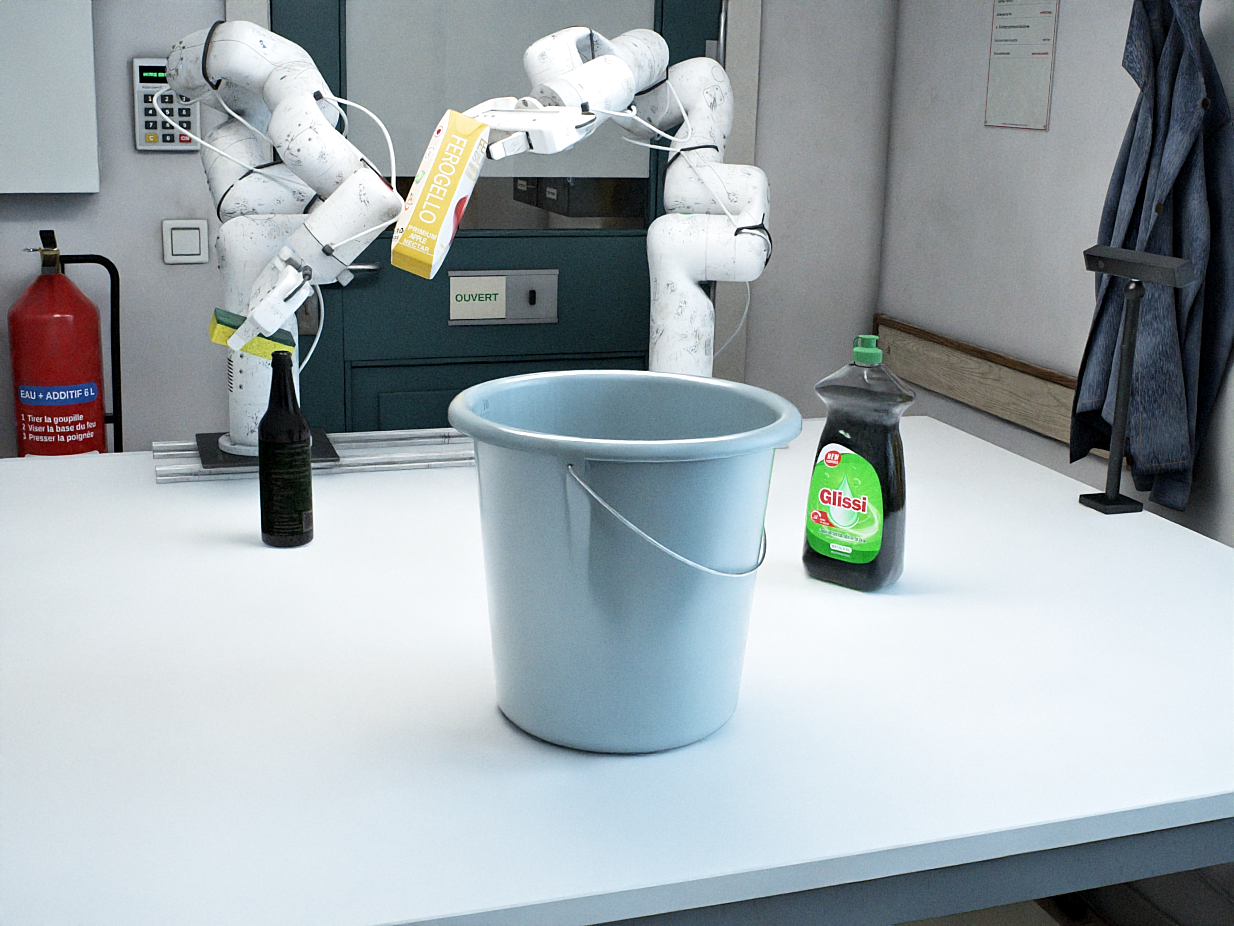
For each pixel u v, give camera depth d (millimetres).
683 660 1171
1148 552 1764
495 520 1177
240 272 1926
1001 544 1780
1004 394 2814
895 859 1066
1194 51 2095
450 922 961
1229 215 2162
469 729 1235
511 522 1158
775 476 2058
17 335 2566
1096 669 1400
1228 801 1161
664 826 1083
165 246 2760
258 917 948
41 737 1191
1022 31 2708
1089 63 2534
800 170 3153
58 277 2592
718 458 1099
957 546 1767
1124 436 1921
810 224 3191
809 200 3177
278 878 995
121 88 2672
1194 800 1148
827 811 1112
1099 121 2519
